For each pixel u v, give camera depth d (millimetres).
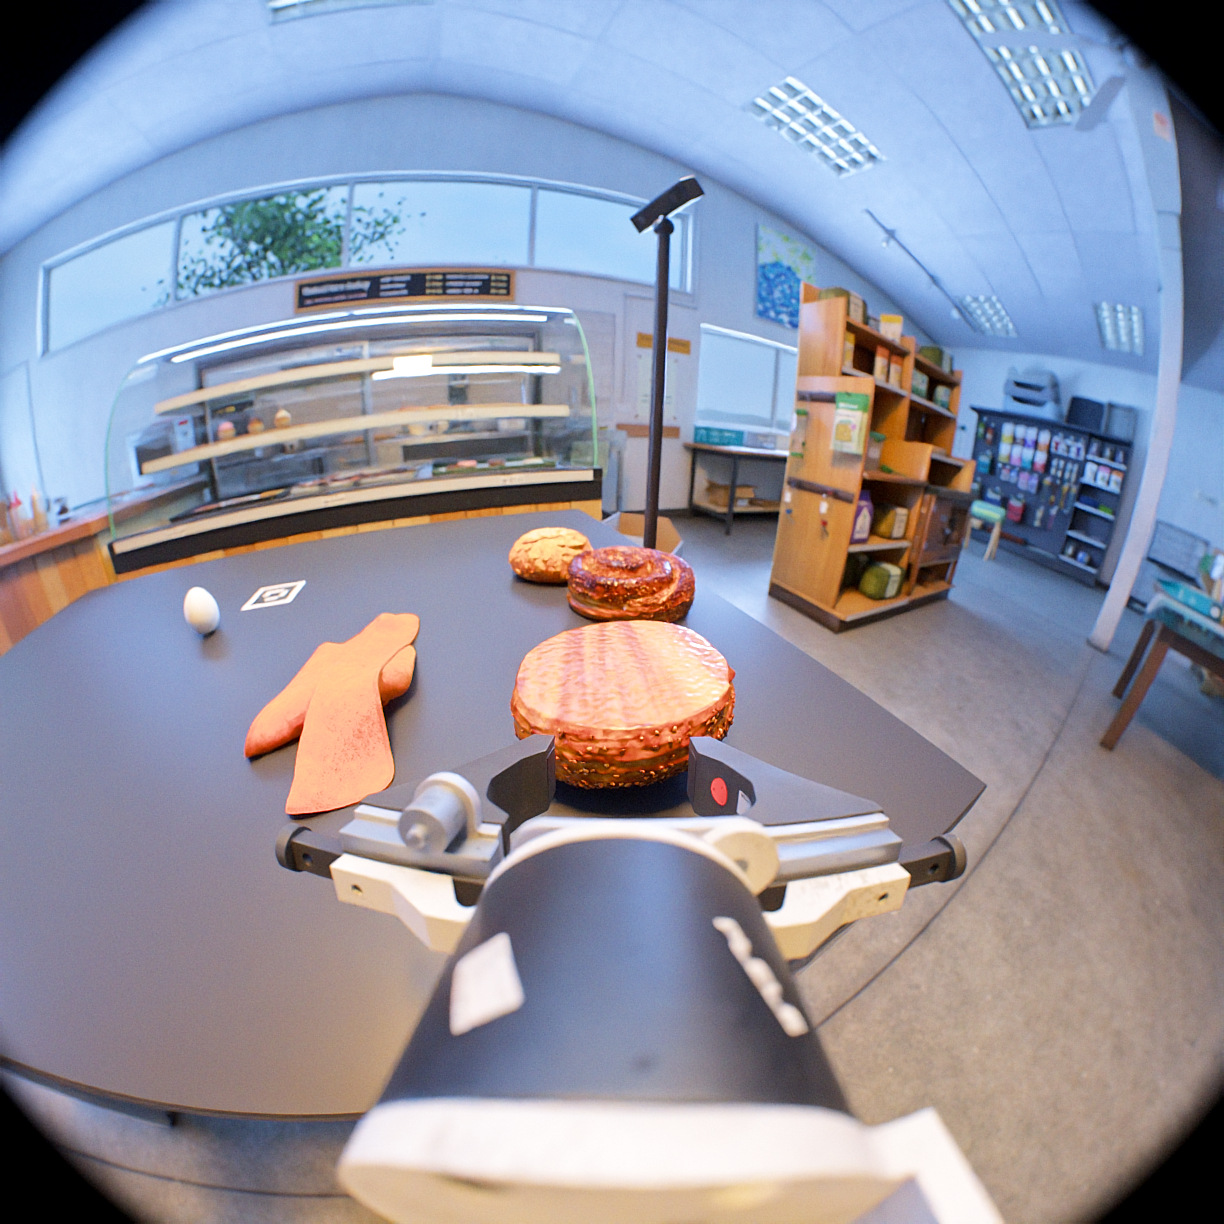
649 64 1336
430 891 70
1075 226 1184
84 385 1335
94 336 1215
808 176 2300
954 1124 247
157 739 203
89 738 177
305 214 3108
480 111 1773
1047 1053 277
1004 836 833
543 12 860
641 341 3334
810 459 1951
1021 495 4365
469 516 994
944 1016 458
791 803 100
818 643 1927
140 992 63
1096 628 1878
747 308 3548
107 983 56
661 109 1829
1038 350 3355
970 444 4979
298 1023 88
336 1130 274
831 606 2009
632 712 199
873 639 1976
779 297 3574
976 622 2218
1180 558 2240
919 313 4158
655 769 192
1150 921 381
